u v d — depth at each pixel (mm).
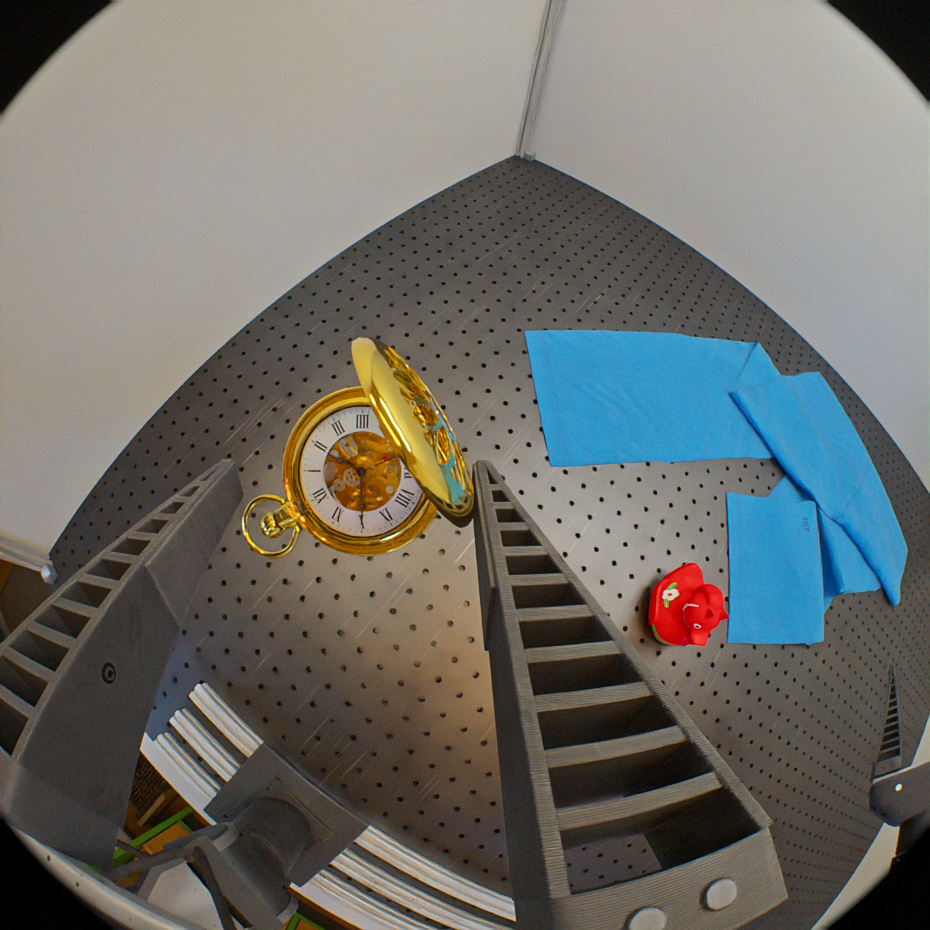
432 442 80
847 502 474
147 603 66
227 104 242
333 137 380
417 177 557
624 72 445
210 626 355
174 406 439
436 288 537
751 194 488
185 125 225
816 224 436
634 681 53
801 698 370
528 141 675
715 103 398
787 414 517
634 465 467
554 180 683
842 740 341
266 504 409
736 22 244
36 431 269
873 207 327
